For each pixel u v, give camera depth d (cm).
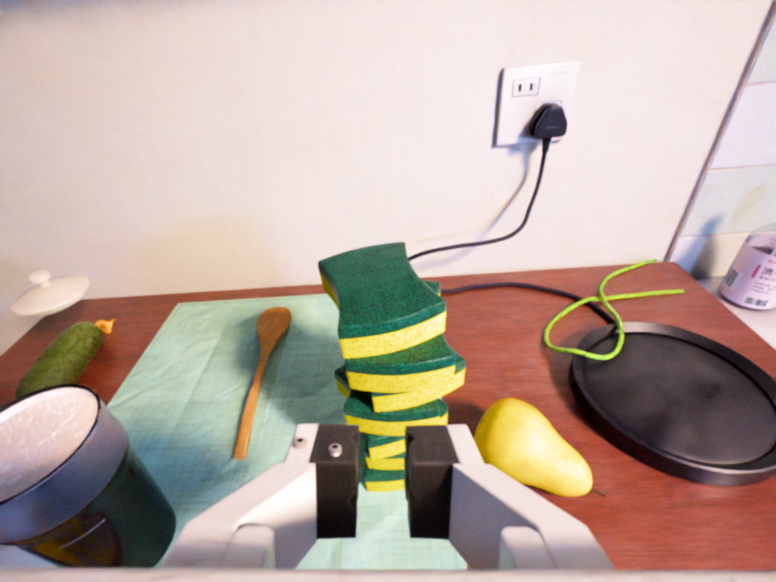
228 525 5.8
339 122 47.8
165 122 48.1
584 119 47.3
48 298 42.8
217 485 35.1
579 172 51.2
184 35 42.6
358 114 47.3
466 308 52.3
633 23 41.5
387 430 28.2
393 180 52.2
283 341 50.0
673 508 30.4
